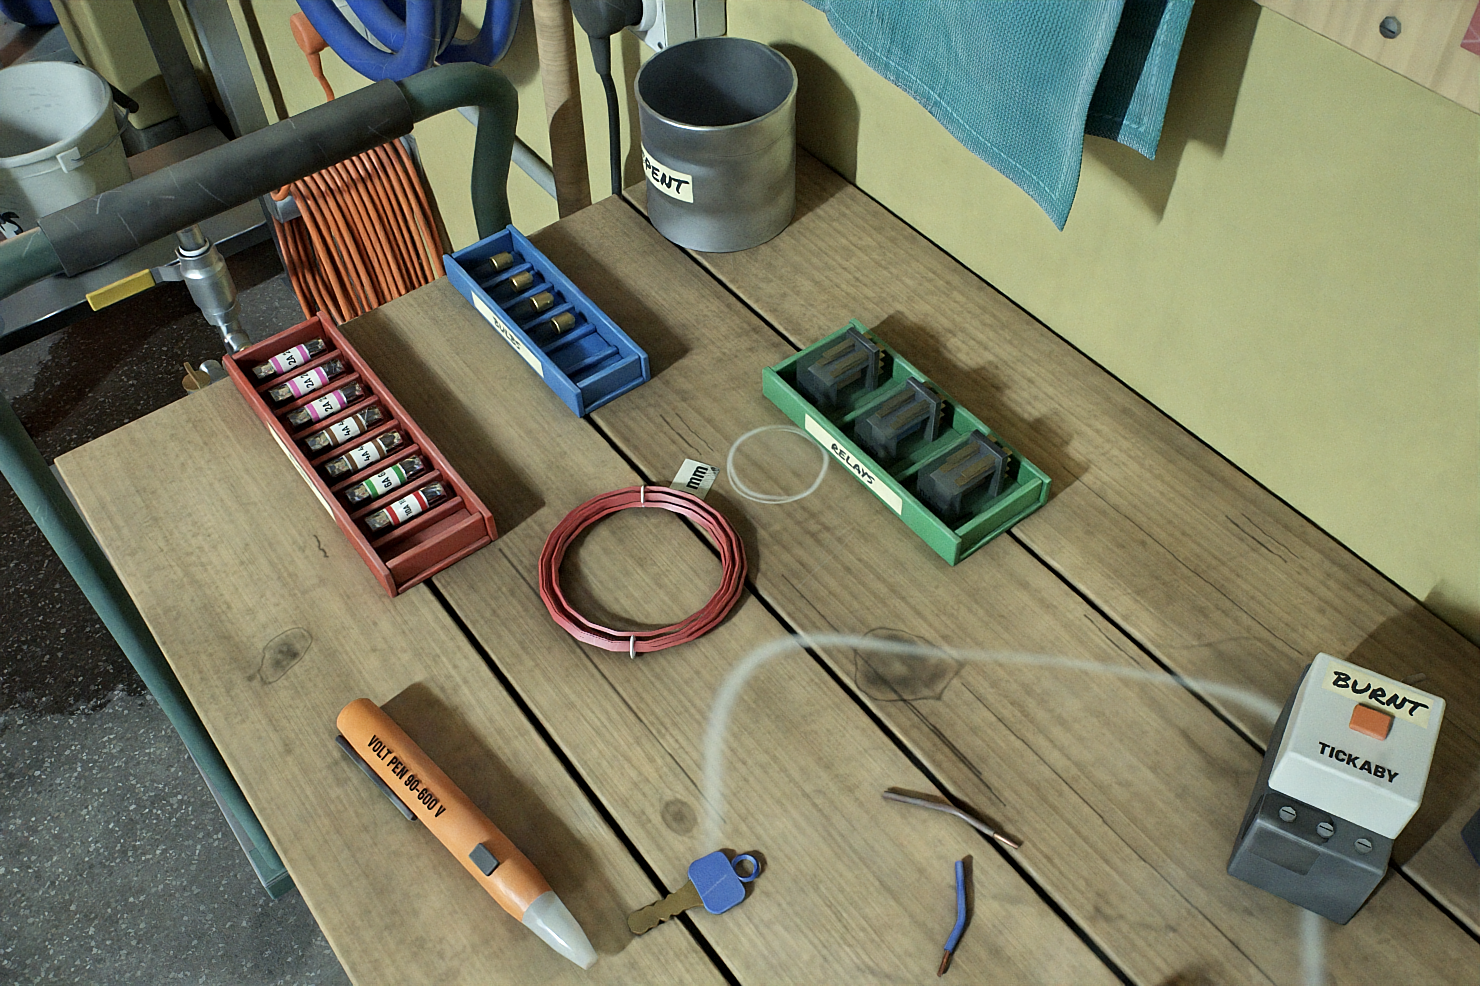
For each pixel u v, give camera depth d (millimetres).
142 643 983
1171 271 622
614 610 600
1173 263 619
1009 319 715
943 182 729
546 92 905
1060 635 585
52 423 1910
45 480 844
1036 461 651
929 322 715
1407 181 501
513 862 506
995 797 537
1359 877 472
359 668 584
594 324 710
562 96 902
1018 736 554
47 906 1445
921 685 571
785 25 778
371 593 610
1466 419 531
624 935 504
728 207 733
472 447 666
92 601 935
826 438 649
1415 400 546
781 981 492
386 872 523
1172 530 621
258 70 1845
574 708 568
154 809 1516
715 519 625
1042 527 624
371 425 665
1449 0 441
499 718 566
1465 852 517
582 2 790
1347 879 477
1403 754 465
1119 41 508
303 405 676
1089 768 544
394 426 664
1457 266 501
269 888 1286
